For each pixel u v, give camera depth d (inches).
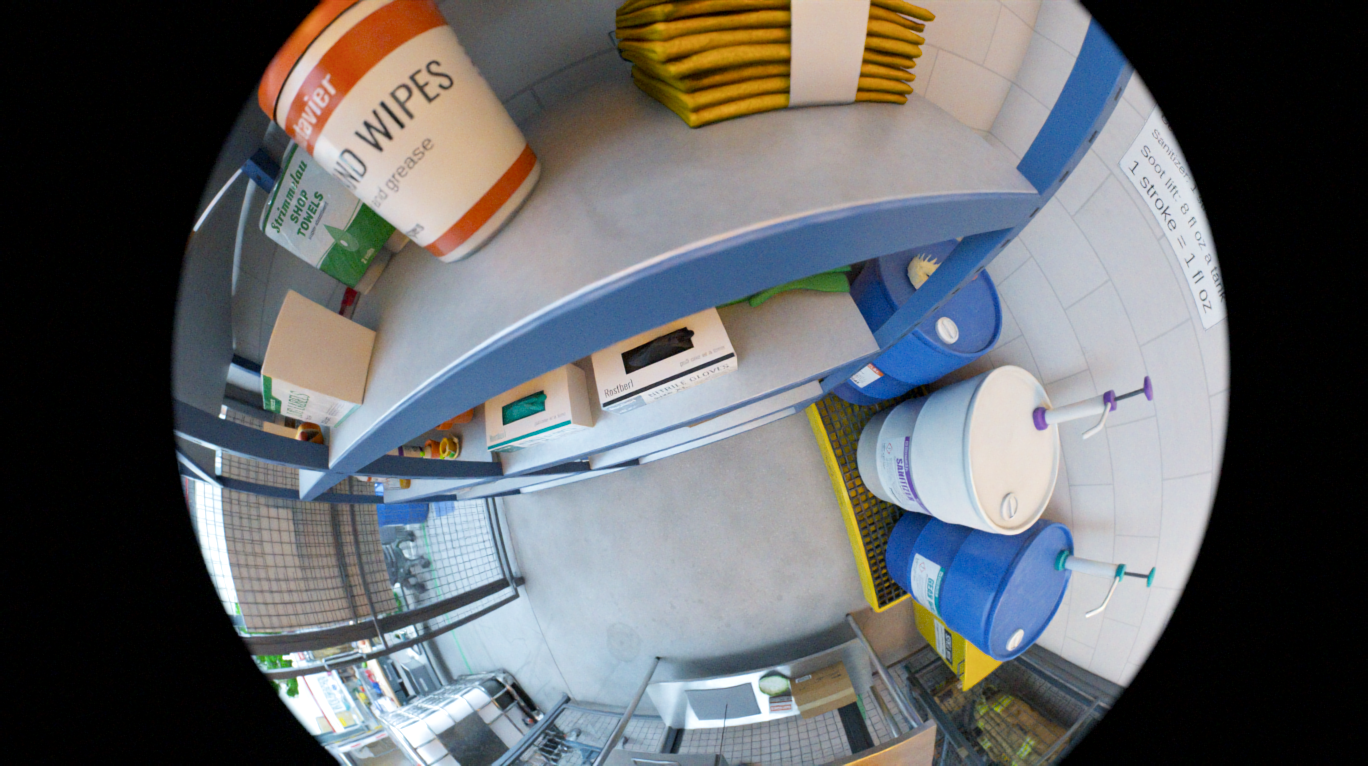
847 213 3.70
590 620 46.73
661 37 2.84
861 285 28.63
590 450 18.76
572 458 19.11
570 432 18.52
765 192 4.01
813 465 50.76
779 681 29.63
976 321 20.72
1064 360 14.37
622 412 18.70
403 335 5.18
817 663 29.99
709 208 4.07
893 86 4.09
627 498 54.94
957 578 18.49
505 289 4.44
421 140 2.25
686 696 30.88
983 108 10.16
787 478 50.95
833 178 3.93
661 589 47.65
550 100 9.51
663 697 31.17
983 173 3.56
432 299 5.20
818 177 3.98
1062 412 12.11
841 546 44.59
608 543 52.41
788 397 32.80
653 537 51.55
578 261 4.22
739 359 18.86
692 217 4.06
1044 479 13.75
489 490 35.84
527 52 6.21
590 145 5.83
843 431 47.01
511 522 57.13
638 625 45.31
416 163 2.50
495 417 17.93
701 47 3.19
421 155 2.47
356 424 4.91
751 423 50.94
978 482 16.47
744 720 26.87
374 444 5.26
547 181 5.57
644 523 52.75
